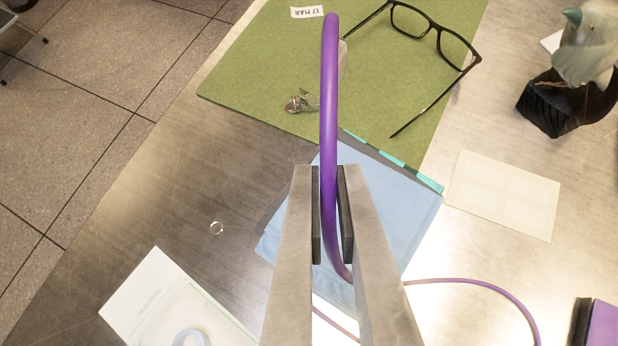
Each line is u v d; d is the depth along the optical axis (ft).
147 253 1.169
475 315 1.029
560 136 1.235
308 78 1.392
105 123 5.022
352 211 0.258
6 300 4.088
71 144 4.925
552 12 1.480
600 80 1.017
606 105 1.083
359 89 1.356
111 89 5.269
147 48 5.550
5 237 4.422
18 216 4.533
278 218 1.144
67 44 5.763
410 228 1.104
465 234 1.126
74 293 1.129
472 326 1.018
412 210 1.125
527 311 1.007
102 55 5.578
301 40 1.474
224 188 1.243
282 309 0.179
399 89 1.345
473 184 1.183
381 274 0.200
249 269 1.128
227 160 1.285
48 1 6.300
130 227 1.209
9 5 6.055
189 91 1.421
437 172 1.215
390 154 1.241
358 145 1.224
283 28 1.509
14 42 5.921
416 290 1.070
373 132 1.279
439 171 1.216
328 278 1.081
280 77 1.403
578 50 0.953
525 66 1.370
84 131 4.996
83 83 5.369
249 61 1.447
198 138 1.330
